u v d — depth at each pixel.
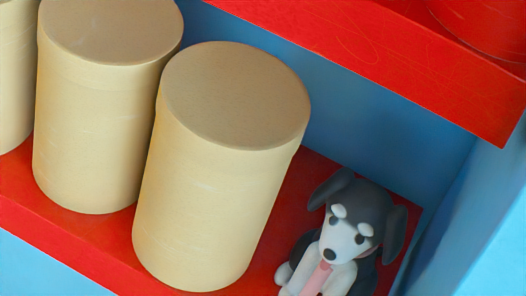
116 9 0.922
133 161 0.991
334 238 0.851
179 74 0.855
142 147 0.981
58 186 1.034
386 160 1.063
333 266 0.900
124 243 1.023
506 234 0.556
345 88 1.035
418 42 0.590
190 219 0.887
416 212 1.063
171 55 0.888
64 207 1.056
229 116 0.819
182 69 0.860
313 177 1.098
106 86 0.884
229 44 0.888
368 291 0.932
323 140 1.110
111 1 0.931
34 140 1.049
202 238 0.902
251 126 0.811
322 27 0.637
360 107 1.038
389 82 0.629
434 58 0.589
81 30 0.897
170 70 0.858
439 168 1.014
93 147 0.959
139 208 0.976
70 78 0.894
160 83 0.847
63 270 1.715
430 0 0.588
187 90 0.840
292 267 0.980
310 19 0.640
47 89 0.944
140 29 0.901
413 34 0.589
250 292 0.980
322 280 0.900
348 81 1.026
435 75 0.597
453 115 0.608
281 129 0.810
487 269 0.586
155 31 0.900
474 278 0.600
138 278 1.004
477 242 0.613
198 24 1.118
